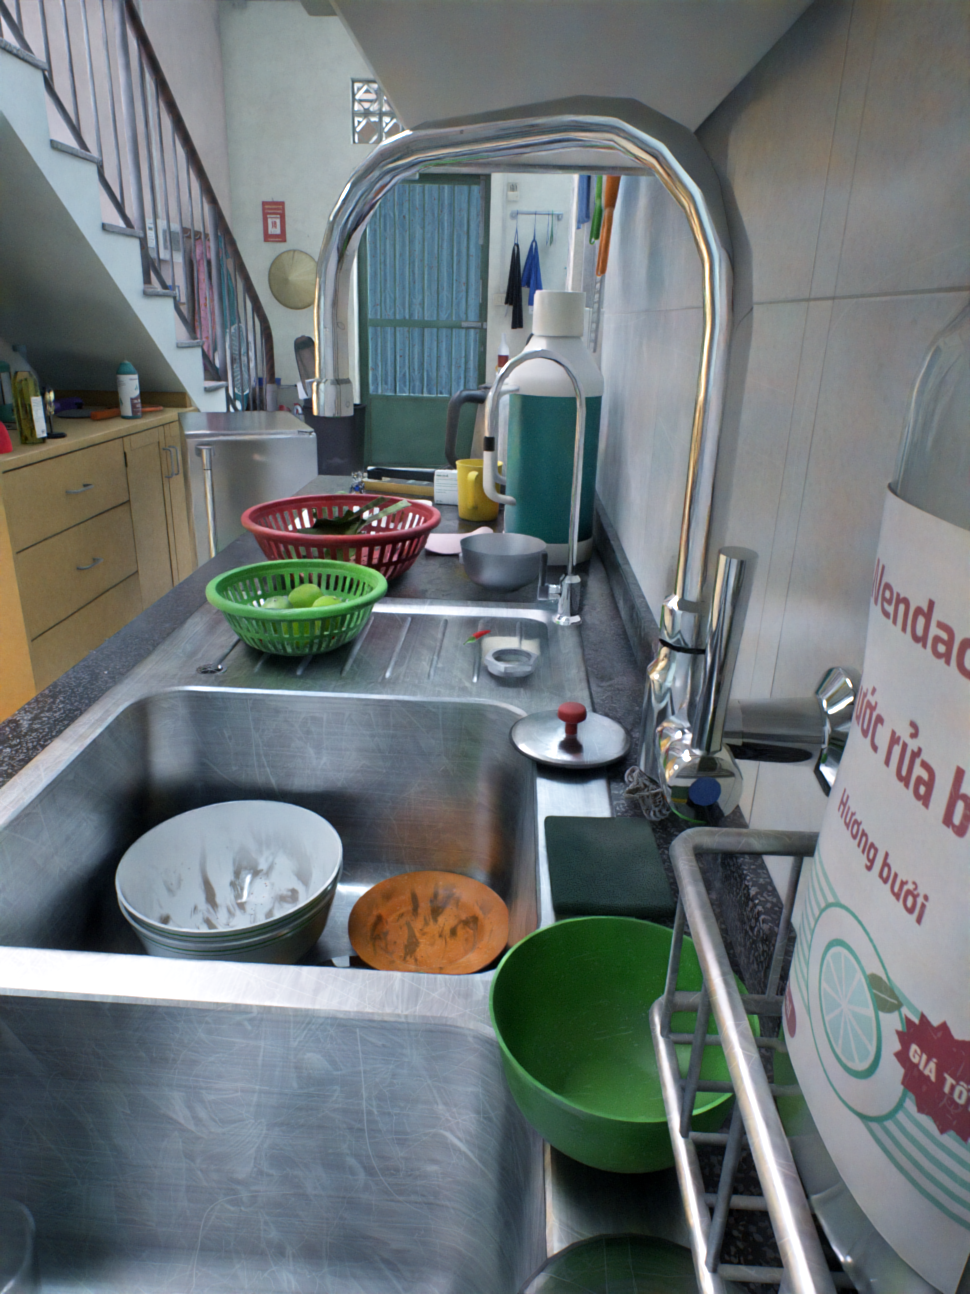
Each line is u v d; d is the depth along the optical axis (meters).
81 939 0.692
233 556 1.268
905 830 0.158
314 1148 0.468
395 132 8.184
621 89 0.521
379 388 9.151
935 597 0.147
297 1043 0.445
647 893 0.522
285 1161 0.472
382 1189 0.474
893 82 0.358
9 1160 0.483
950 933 0.146
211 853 0.820
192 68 5.315
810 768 0.391
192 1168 0.477
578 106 0.335
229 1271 0.495
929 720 0.151
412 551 1.127
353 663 0.899
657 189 0.985
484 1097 0.442
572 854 0.559
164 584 3.160
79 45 3.965
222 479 2.427
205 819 0.815
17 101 2.106
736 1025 0.172
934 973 0.149
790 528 0.473
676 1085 0.229
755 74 0.577
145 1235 0.495
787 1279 0.129
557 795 0.647
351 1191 0.476
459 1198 0.470
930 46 0.326
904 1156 0.159
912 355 0.332
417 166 0.401
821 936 0.191
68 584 2.451
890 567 0.166
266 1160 0.472
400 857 0.861
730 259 0.311
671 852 0.233
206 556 2.486
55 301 2.779
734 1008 0.176
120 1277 0.497
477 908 0.816
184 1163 0.476
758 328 0.549
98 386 3.300
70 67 2.422
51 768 0.664
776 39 0.425
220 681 0.831
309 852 0.811
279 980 0.459
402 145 0.397
